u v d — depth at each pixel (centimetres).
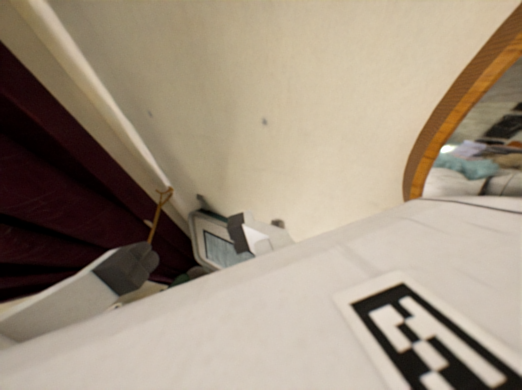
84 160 30.9
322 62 14.3
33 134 28.9
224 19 15.3
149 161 48.9
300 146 21.5
